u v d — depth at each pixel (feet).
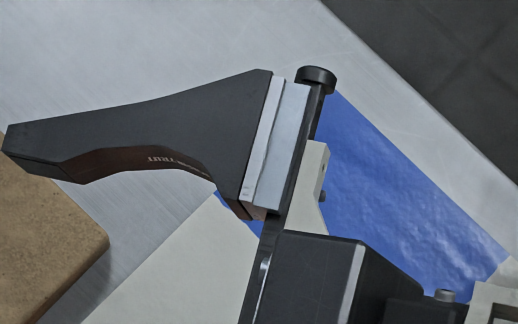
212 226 2.275
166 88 2.324
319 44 2.359
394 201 2.305
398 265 2.282
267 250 1.310
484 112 5.268
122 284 2.245
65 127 1.358
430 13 5.338
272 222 1.317
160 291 2.247
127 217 2.273
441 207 2.308
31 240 2.149
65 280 2.145
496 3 5.365
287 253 1.015
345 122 2.328
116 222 2.270
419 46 5.306
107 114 1.354
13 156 1.373
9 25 2.329
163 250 2.261
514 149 5.244
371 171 2.313
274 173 1.312
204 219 2.277
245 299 1.300
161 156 1.371
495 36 5.336
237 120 1.326
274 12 2.366
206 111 1.335
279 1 2.371
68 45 2.329
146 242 2.267
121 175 2.288
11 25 2.330
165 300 2.244
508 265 2.295
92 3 2.347
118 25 2.342
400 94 2.350
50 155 1.353
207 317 2.243
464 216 2.308
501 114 5.270
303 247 1.010
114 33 2.339
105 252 2.259
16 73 2.312
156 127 1.340
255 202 1.307
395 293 1.049
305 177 1.323
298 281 1.003
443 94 5.272
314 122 1.351
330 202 2.297
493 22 5.348
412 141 2.334
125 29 2.342
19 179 2.169
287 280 1.007
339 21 2.373
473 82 5.290
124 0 2.352
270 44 2.353
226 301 2.250
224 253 2.267
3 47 2.320
